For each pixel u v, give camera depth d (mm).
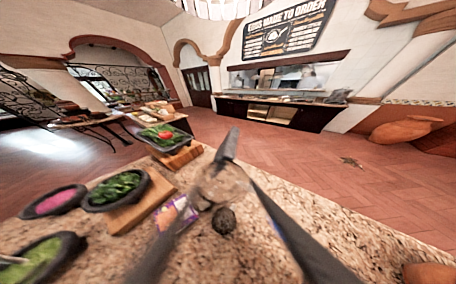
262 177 510
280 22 1863
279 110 3001
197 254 290
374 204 1024
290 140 2138
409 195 1087
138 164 627
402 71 1454
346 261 270
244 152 1840
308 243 59
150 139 531
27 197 1229
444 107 1502
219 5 1339
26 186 1369
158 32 3359
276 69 4834
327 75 4030
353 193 1127
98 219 376
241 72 5860
